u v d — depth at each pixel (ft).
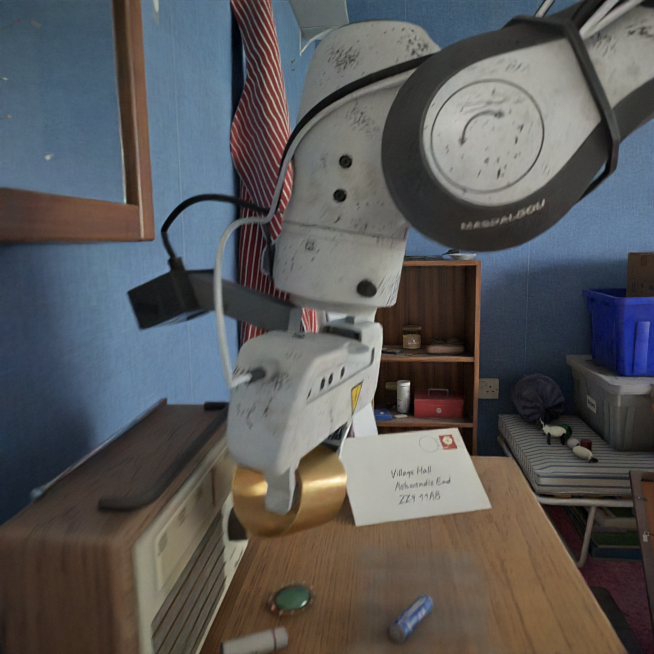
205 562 1.421
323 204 1.205
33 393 1.568
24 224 1.418
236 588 1.710
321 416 1.272
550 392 7.566
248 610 1.608
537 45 0.838
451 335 8.370
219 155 3.350
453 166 0.852
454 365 8.433
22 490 1.519
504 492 2.321
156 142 2.420
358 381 1.495
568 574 1.752
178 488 1.278
